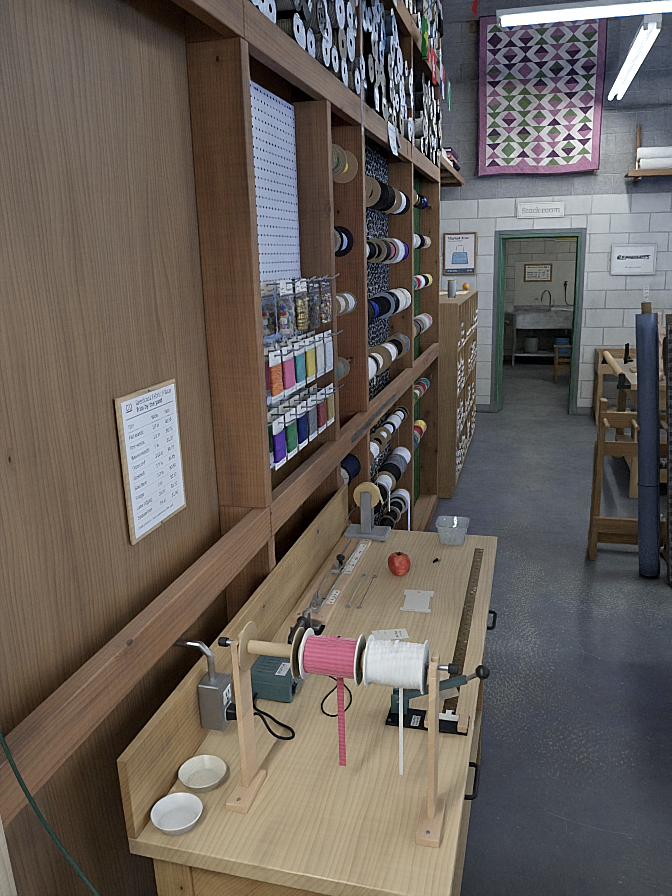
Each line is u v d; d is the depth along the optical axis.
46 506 1.178
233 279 1.679
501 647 3.445
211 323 1.722
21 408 1.109
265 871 1.142
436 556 2.313
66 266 1.201
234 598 1.912
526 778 2.572
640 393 3.947
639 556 4.132
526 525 4.979
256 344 1.707
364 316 2.810
